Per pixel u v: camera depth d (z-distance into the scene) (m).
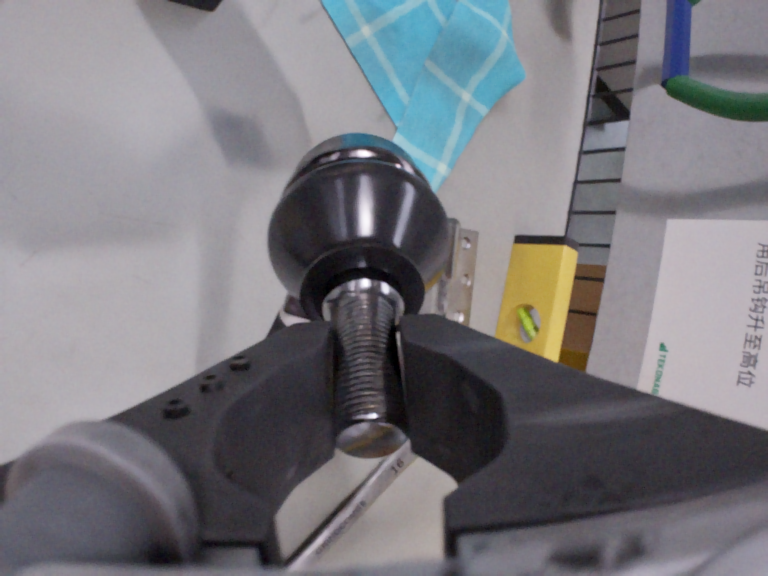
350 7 0.289
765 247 0.320
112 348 0.227
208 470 0.052
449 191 0.360
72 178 0.208
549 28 0.424
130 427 0.063
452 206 0.363
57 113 0.200
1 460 0.196
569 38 0.446
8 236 0.193
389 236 0.120
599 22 0.590
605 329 0.409
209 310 0.257
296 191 0.124
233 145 0.256
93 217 0.216
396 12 0.307
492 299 0.402
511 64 0.348
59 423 0.213
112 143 0.217
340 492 0.323
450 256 0.348
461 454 0.085
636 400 0.061
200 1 0.223
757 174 0.333
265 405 0.081
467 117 0.355
